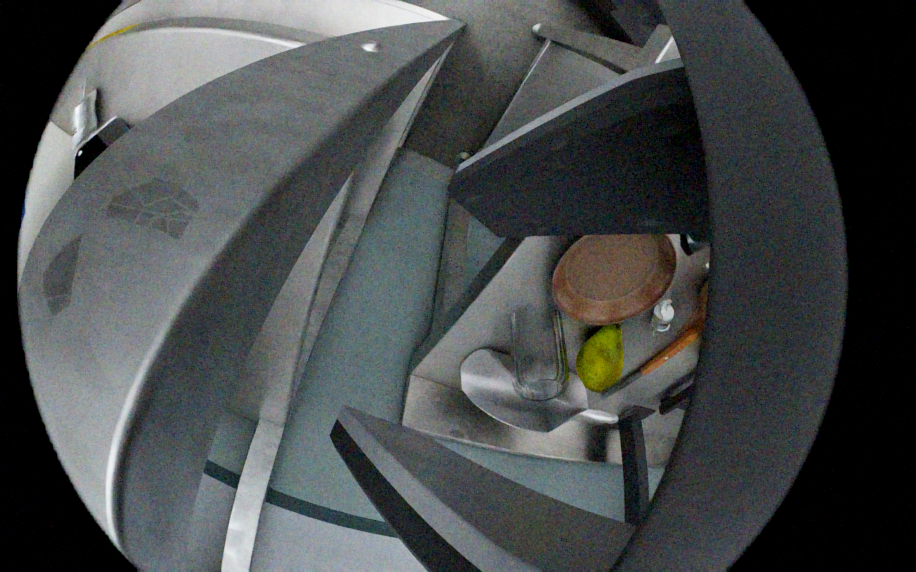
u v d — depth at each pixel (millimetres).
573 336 437
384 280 676
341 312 585
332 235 162
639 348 443
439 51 266
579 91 664
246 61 102
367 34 135
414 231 816
